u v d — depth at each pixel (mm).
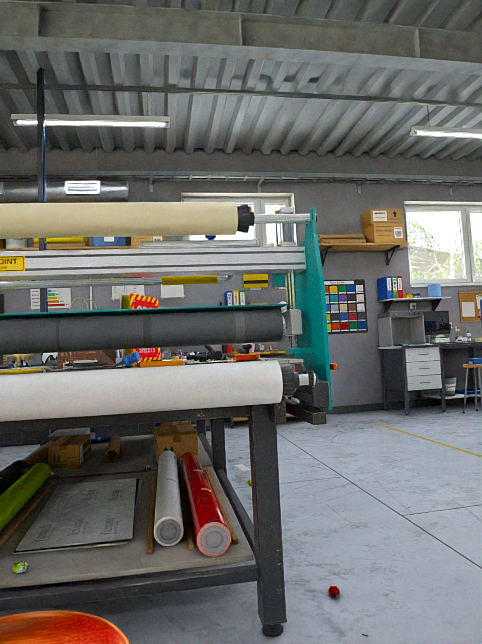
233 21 3881
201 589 1843
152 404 1255
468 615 1549
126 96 5049
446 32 4147
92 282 1634
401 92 5311
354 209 6858
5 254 1444
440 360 6192
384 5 3894
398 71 4887
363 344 6740
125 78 4750
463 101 5559
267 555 1514
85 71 4499
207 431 5669
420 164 7087
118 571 1516
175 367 1297
